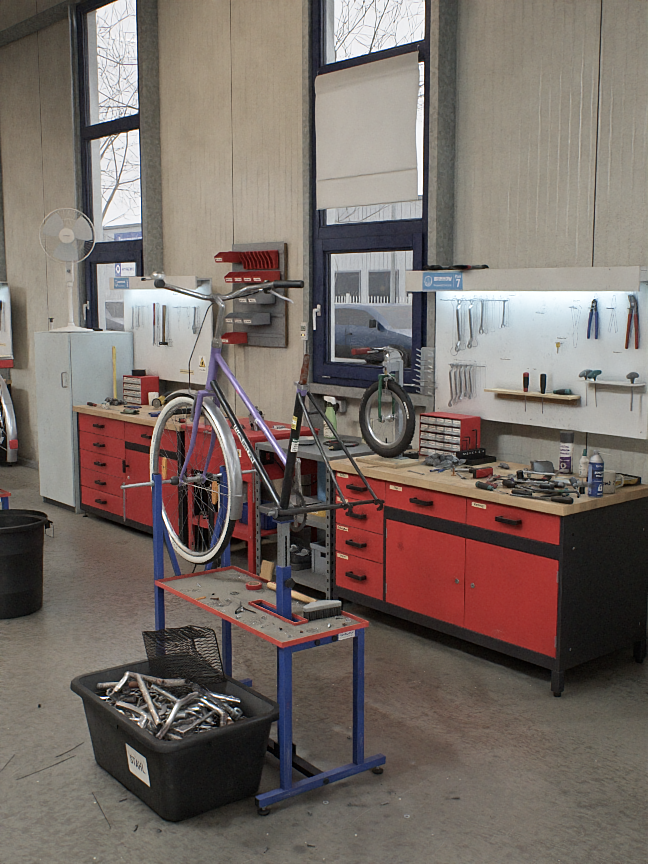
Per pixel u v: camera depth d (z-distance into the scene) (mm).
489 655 4845
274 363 6988
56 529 7415
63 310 9336
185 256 7713
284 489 3542
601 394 4801
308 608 3580
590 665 4715
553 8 5018
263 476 3653
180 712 3571
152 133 7784
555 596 4296
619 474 4474
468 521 4635
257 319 6836
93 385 7901
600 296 4757
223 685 3746
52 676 4584
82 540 7087
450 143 5557
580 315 4851
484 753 3818
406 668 4679
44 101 9254
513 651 4500
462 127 5527
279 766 3714
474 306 5349
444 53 5457
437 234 5564
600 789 3542
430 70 5480
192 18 7367
